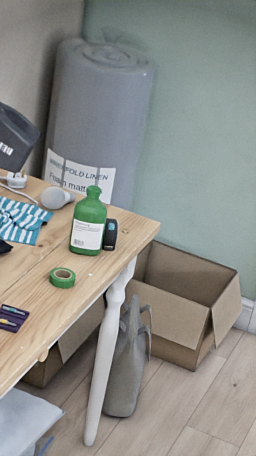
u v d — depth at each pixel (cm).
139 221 247.8
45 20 297.2
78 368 315.6
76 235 225.4
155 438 292.7
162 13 311.2
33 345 194.4
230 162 325.6
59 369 312.4
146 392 311.1
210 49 310.2
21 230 232.7
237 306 335.2
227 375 326.9
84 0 319.2
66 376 310.9
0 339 194.2
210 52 310.7
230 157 324.8
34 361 210.5
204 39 309.5
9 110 166.3
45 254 225.6
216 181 331.0
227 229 337.8
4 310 202.2
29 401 264.9
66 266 222.6
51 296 210.9
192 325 312.7
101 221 223.4
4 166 163.3
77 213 222.5
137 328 293.0
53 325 201.6
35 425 259.1
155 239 351.7
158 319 316.1
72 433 288.0
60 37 311.9
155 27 314.3
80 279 218.9
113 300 254.6
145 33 316.7
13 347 192.7
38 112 316.6
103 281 220.1
